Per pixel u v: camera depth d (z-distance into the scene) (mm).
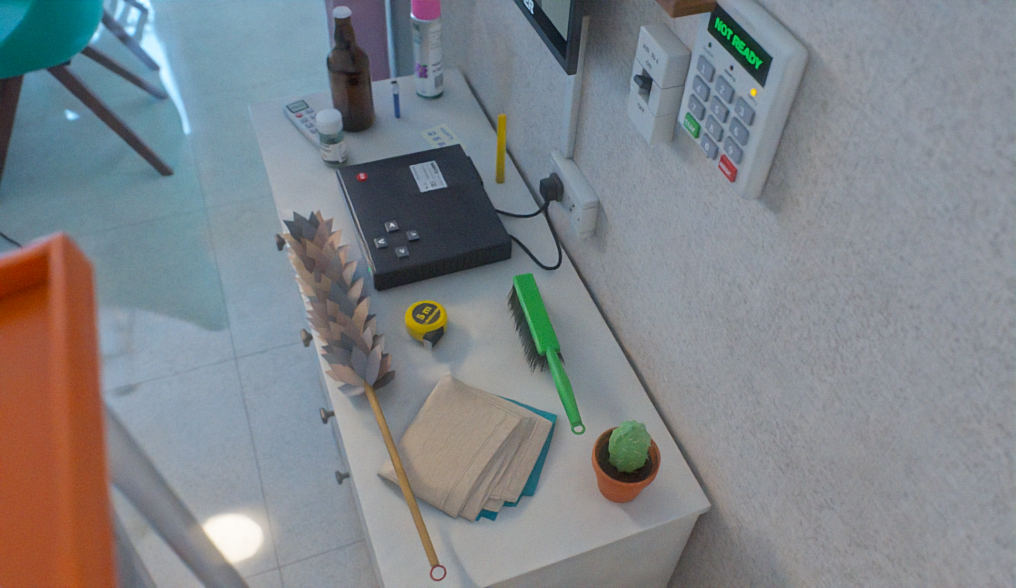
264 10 3300
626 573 1179
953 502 666
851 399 762
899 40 602
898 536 744
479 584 987
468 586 985
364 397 1156
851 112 669
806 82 712
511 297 1265
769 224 818
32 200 2518
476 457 1074
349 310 1169
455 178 1403
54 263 360
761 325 877
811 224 755
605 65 1079
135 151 2692
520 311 1225
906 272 655
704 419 1060
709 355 1005
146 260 2377
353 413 1138
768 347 875
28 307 372
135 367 2128
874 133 650
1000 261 565
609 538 1034
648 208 1064
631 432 982
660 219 1039
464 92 1646
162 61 3035
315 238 1250
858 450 770
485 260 1319
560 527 1041
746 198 808
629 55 1009
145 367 2130
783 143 764
